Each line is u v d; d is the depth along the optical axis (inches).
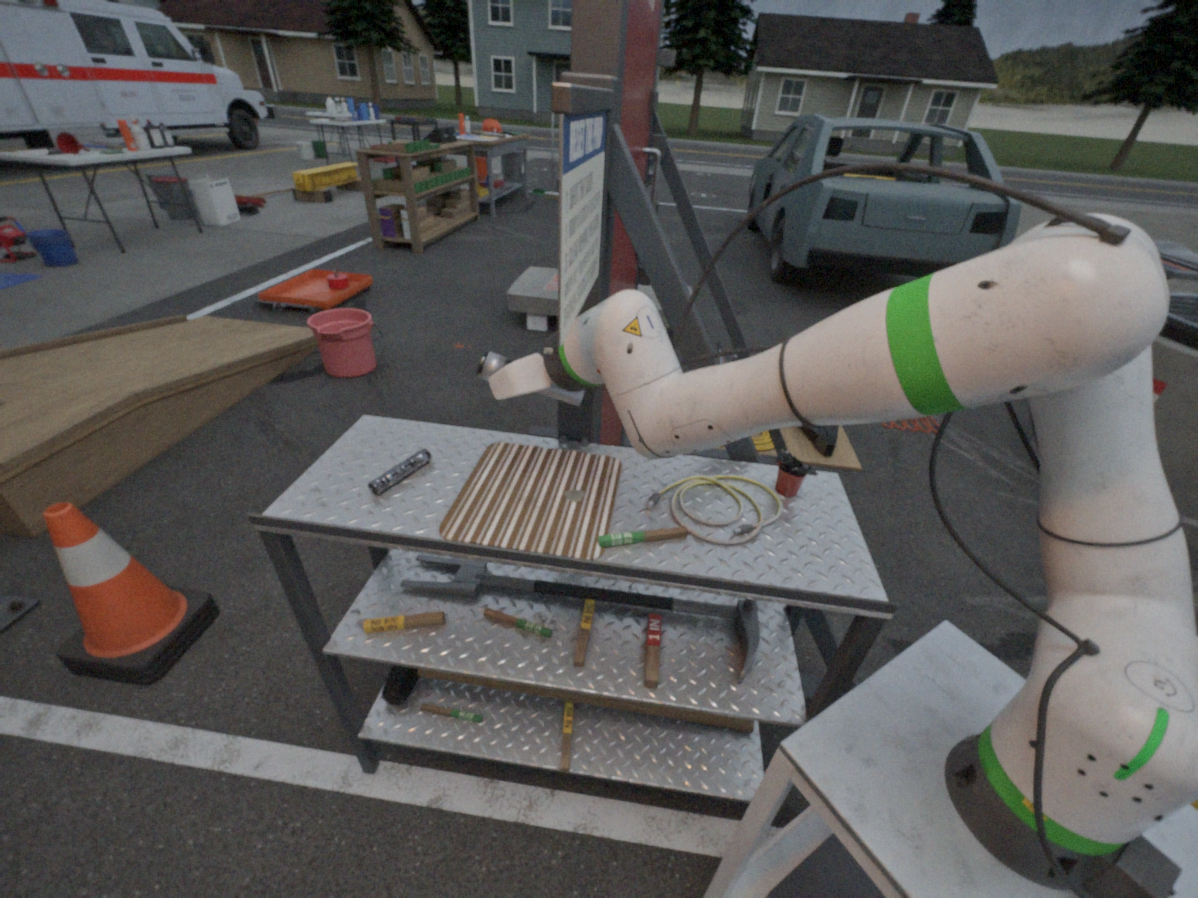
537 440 41.57
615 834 48.00
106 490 81.40
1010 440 113.03
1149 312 13.72
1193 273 133.20
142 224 212.06
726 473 39.55
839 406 19.74
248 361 106.04
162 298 148.06
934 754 25.71
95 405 82.48
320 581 69.60
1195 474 83.91
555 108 18.83
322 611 65.76
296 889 43.30
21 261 165.86
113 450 81.69
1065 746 19.12
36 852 44.18
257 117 426.17
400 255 199.65
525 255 211.50
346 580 70.03
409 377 118.72
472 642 40.40
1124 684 18.44
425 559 46.22
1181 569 21.55
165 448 90.51
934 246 161.89
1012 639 69.23
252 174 326.71
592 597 43.60
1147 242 15.88
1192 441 82.89
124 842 45.14
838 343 19.03
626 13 30.49
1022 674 64.90
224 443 93.48
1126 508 21.25
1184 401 82.52
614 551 32.03
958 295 16.18
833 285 204.88
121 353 105.31
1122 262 13.80
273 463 89.68
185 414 93.59
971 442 111.22
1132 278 13.64
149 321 124.29
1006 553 83.07
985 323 15.55
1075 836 20.00
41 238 158.25
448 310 155.05
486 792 50.15
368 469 37.09
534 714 48.78
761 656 41.06
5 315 131.83
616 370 26.66
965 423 118.07
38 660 58.06
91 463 78.67
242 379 105.57
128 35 320.54
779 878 38.98
